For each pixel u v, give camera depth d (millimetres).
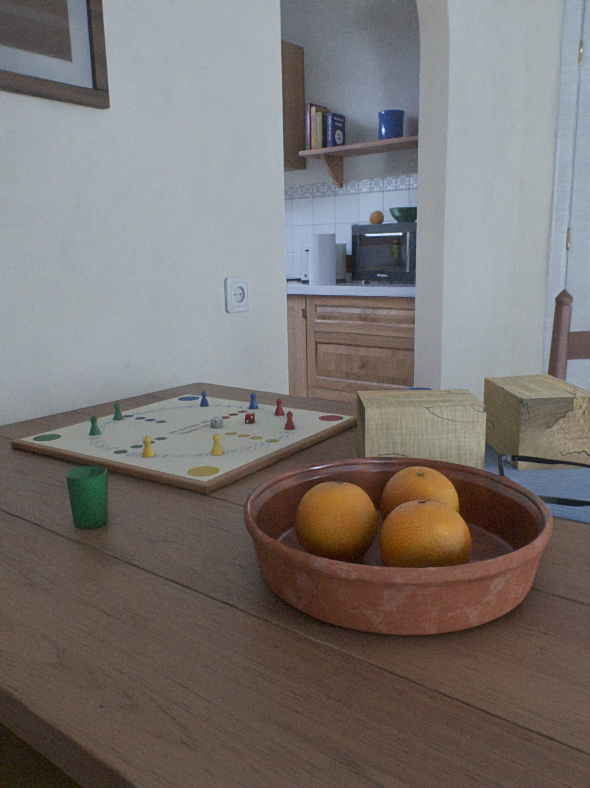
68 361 1264
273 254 1702
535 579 583
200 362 1541
